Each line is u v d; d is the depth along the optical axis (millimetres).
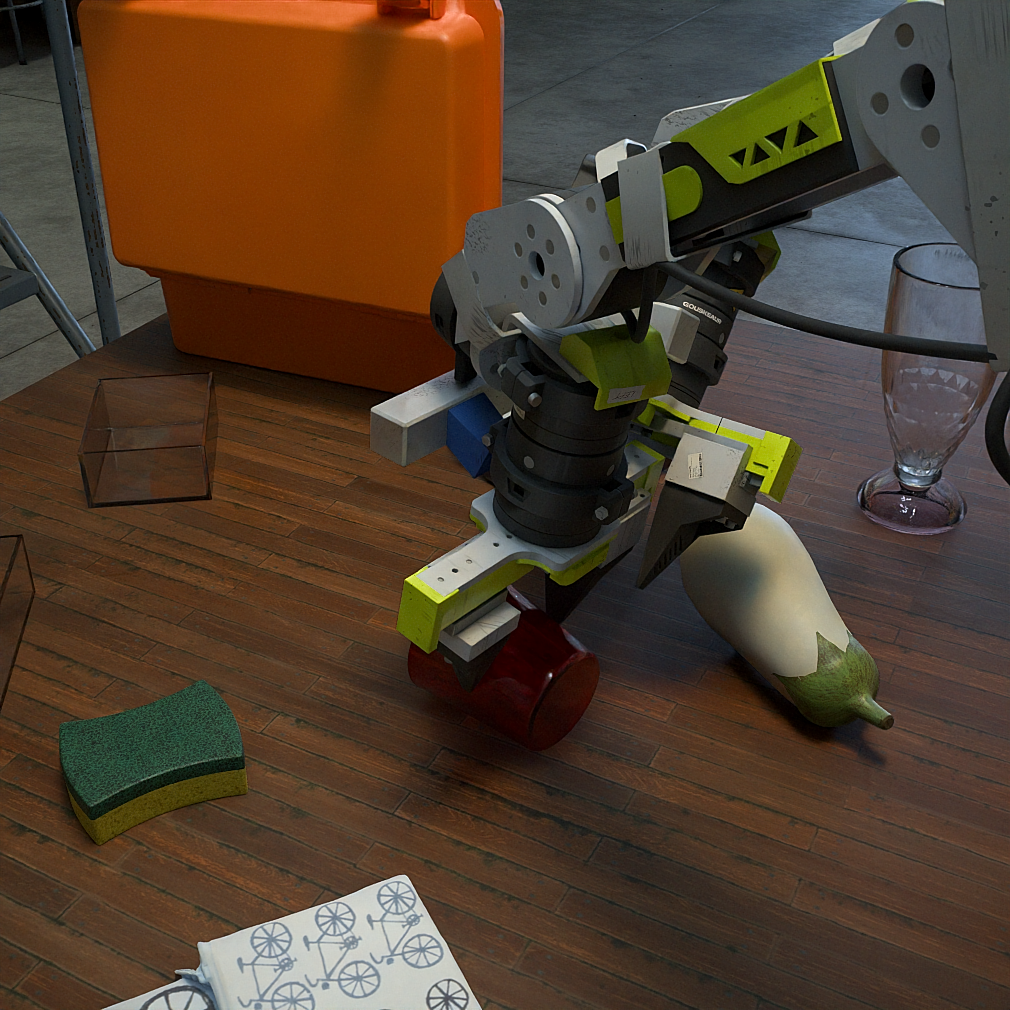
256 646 774
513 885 616
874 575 840
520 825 650
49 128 4295
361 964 560
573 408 561
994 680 749
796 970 575
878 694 738
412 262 923
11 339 2843
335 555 858
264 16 880
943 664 762
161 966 576
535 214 519
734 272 699
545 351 571
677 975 573
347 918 577
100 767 646
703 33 5628
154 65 928
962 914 602
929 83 406
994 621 798
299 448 983
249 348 1094
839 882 619
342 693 737
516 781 676
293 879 619
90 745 659
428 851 635
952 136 341
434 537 877
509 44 5424
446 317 618
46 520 894
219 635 783
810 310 2999
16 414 1029
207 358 1120
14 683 743
